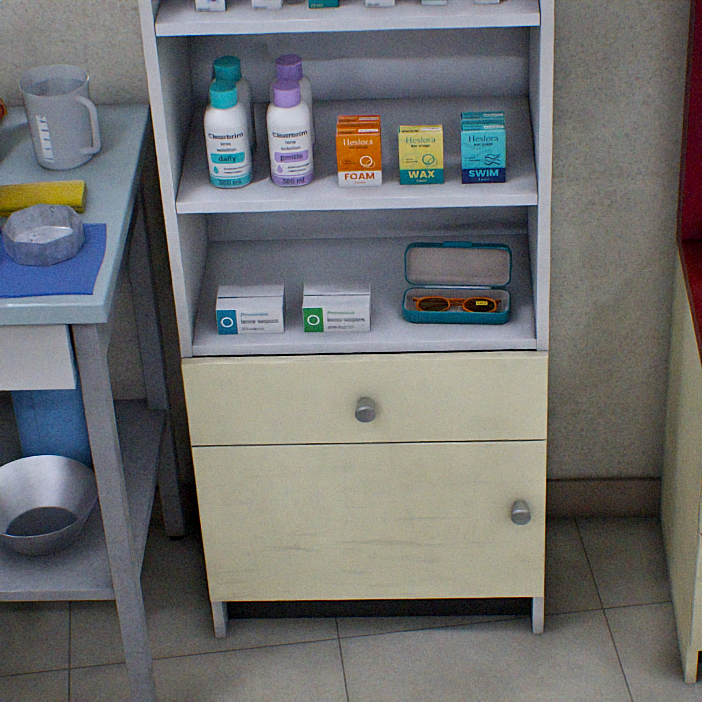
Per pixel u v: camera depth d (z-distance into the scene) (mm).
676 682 3108
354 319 2873
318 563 3104
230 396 2906
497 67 2915
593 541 3391
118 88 2963
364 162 2719
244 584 3135
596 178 3038
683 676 3118
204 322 2925
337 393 2898
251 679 3153
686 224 3014
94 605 3312
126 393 3314
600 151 3009
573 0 2857
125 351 3261
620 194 3054
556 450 3366
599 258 3127
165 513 3399
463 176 2728
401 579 3120
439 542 3071
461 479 2992
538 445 2948
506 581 3117
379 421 2928
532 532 3053
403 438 2947
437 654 3182
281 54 2911
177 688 3144
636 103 2957
